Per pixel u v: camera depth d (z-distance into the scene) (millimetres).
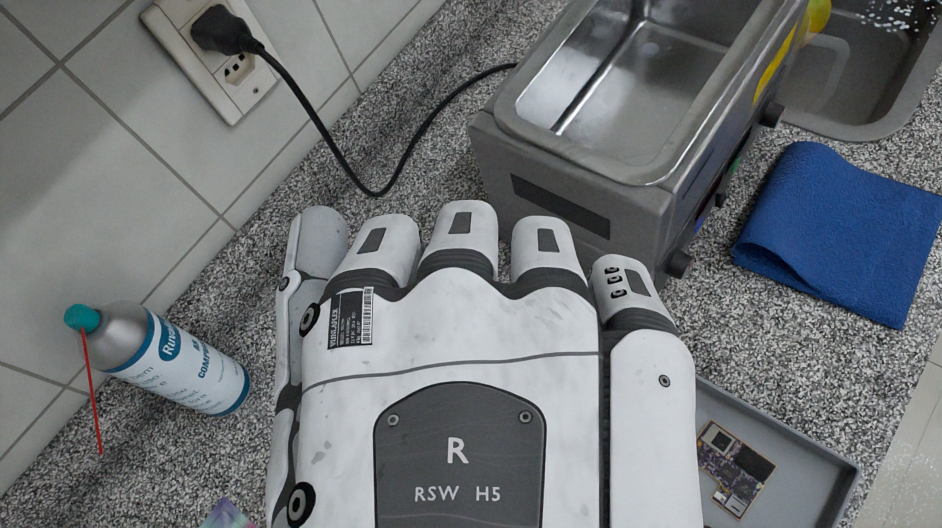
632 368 109
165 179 514
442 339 113
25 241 442
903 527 1202
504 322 116
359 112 656
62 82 414
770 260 560
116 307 459
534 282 122
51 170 435
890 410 490
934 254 540
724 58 443
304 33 562
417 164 694
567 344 112
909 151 589
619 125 538
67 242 469
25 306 465
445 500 95
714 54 554
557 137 439
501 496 95
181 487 572
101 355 448
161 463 587
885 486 1239
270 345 623
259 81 535
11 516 528
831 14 891
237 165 570
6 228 427
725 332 543
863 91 822
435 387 107
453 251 128
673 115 532
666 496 97
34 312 473
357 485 98
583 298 121
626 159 521
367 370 112
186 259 572
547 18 761
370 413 106
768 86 526
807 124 620
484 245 136
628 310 124
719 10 527
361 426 105
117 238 503
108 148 461
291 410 129
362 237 156
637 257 468
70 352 516
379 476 99
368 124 678
